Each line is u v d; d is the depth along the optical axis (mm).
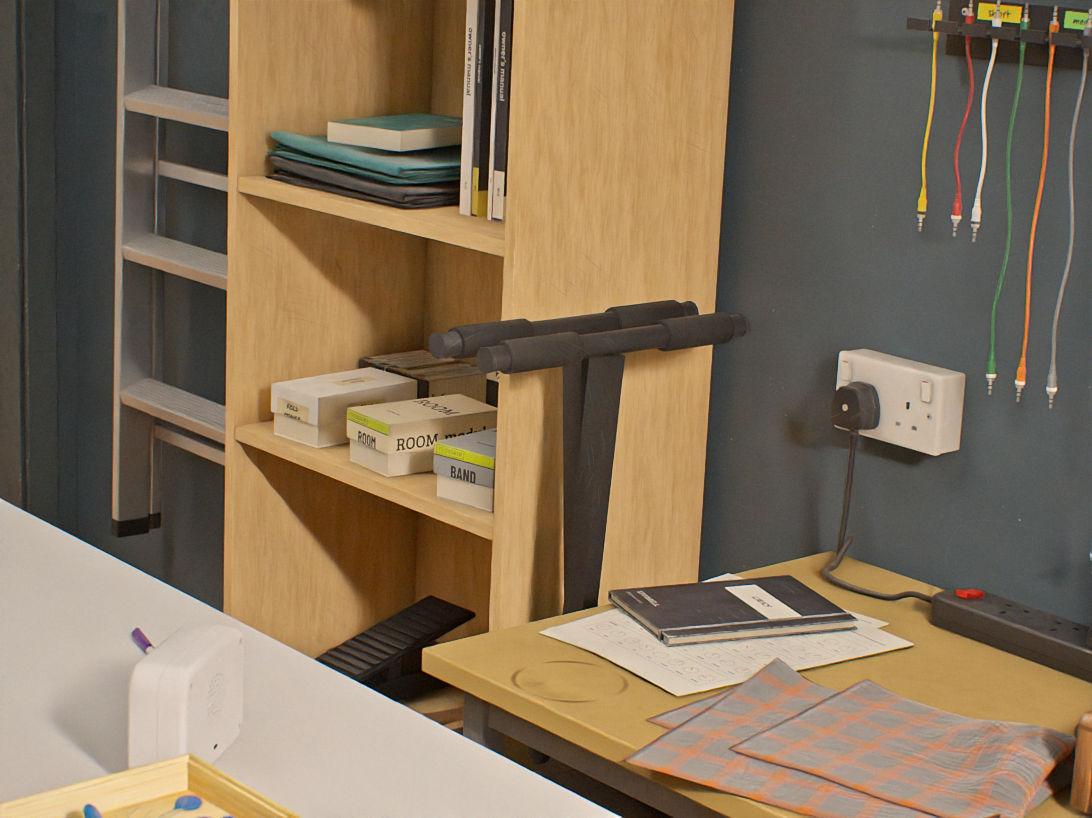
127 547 3779
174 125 3502
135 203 3462
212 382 3509
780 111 2521
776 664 2089
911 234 2398
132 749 1766
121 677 2019
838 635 2226
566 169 2414
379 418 2662
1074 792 1818
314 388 2797
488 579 2991
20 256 3718
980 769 1879
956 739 1947
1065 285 2254
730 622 2211
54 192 3721
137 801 1448
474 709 2143
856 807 1810
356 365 2969
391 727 1931
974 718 2028
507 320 2308
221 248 3442
